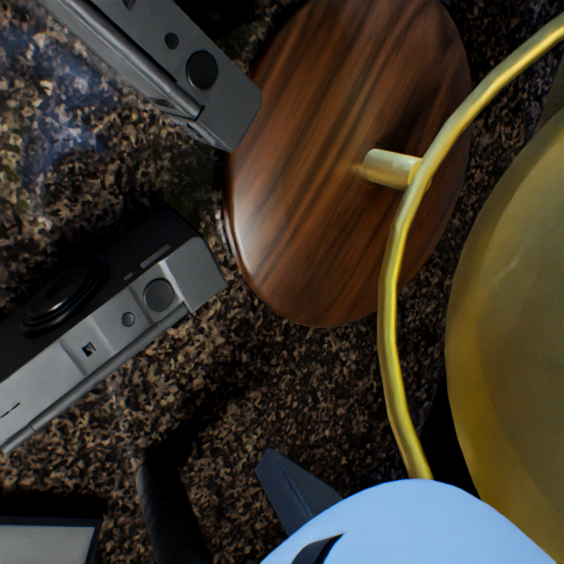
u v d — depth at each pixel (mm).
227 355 293
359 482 364
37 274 239
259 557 340
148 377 275
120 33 177
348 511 63
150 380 276
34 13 214
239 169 253
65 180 234
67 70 224
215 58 193
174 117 228
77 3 169
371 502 63
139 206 252
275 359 308
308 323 294
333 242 279
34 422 197
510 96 338
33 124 224
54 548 259
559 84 510
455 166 310
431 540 56
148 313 205
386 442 366
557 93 510
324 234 276
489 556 54
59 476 267
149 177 250
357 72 262
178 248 204
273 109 251
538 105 351
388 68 269
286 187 261
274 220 264
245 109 202
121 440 277
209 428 299
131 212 251
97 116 234
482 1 310
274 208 262
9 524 248
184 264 206
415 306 346
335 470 351
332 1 253
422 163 240
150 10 179
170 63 185
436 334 361
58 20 213
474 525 59
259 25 256
